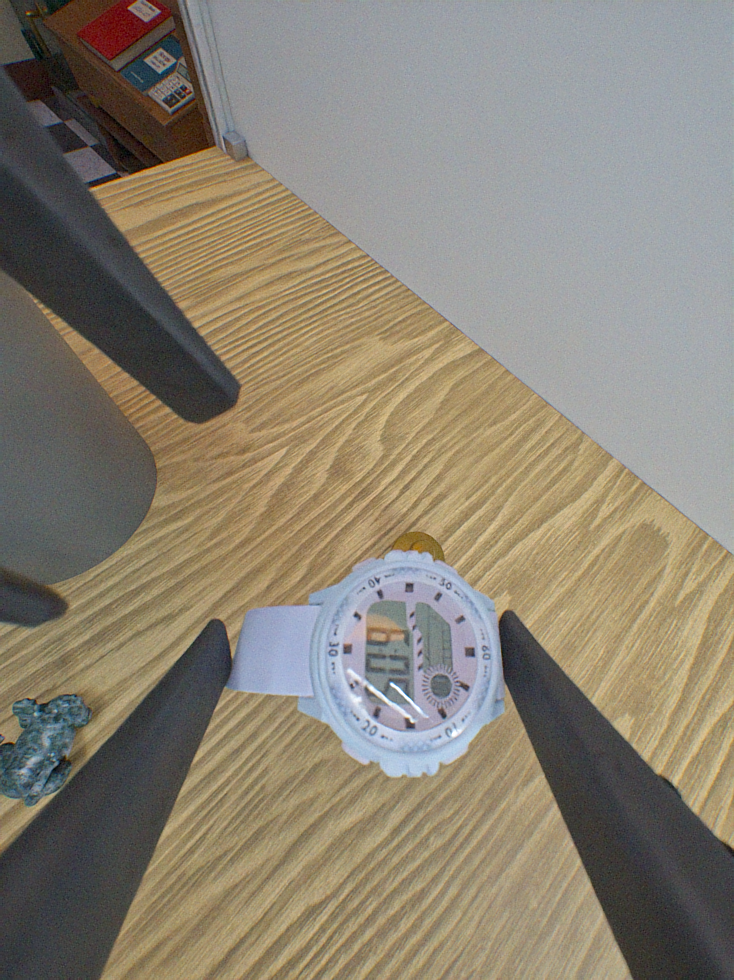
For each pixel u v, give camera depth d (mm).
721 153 261
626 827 52
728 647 401
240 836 302
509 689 93
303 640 88
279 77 502
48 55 1475
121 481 340
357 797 319
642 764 59
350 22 390
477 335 526
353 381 491
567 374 458
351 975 277
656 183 294
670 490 453
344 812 314
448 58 345
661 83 261
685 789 345
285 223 600
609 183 316
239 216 596
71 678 333
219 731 328
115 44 1169
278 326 515
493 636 84
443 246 476
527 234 391
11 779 277
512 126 341
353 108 449
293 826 308
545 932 297
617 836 53
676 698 376
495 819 322
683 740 361
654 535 445
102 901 50
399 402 485
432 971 282
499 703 86
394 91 401
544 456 474
